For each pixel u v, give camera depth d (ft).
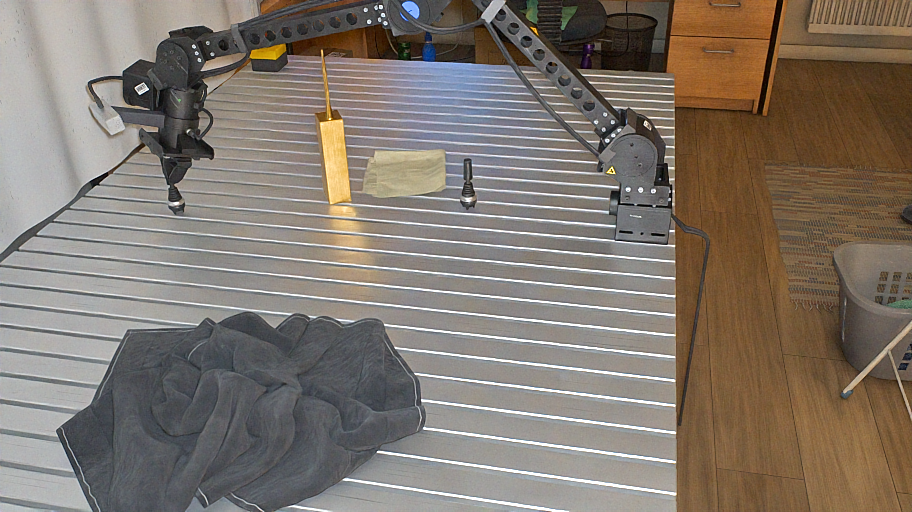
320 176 5.146
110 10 5.169
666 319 3.816
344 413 3.226
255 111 6.071
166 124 4.488
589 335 3.731
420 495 3.010
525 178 5.045
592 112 4.128
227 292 4.095
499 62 12.992
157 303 4.074
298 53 13.318
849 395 6.789
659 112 5.845
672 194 4.824
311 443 3.102
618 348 3.648
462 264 4.253
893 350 6.768
